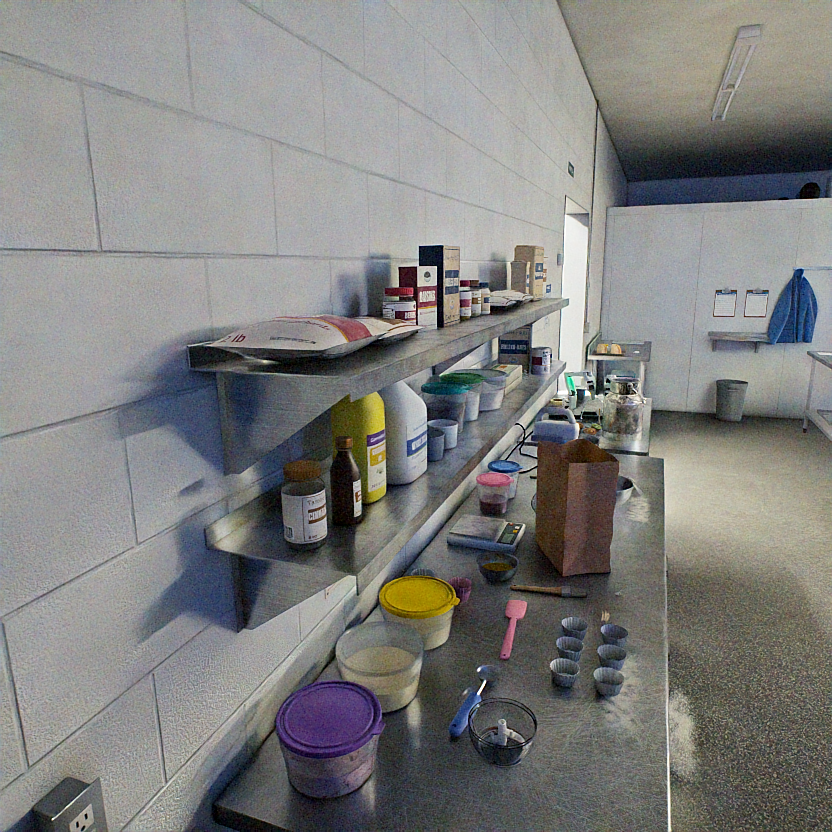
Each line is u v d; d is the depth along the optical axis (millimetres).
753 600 3443
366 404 1170
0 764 721
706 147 8202
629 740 1225
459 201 2177
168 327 920
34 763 762
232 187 1032
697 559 3928
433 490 1286
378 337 1071
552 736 1237
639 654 1495
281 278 1185
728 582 3640
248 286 1092
